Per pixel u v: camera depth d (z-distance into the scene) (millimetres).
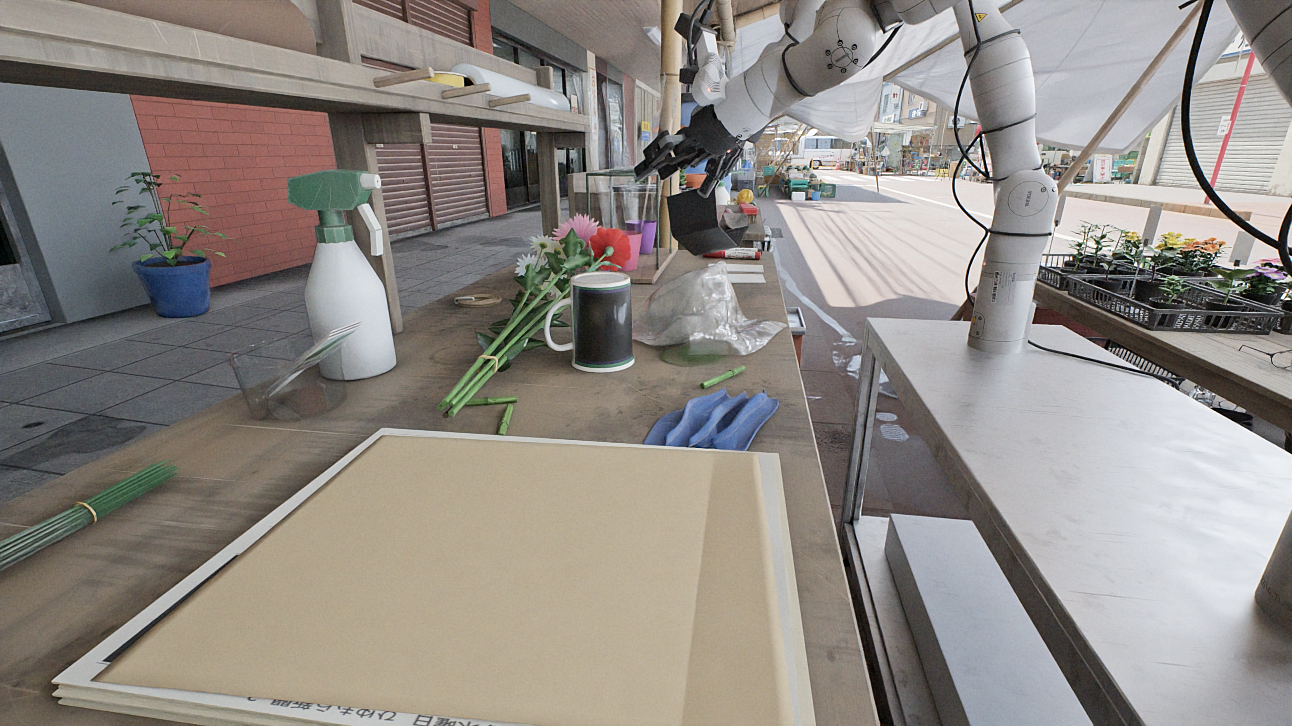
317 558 342
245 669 268
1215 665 427
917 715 956
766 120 748
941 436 794
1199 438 765
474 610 303
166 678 264
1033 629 999
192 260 2926
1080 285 2112
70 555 361
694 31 764
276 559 341
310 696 255
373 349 638
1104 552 548
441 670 268
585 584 320
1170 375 2406
